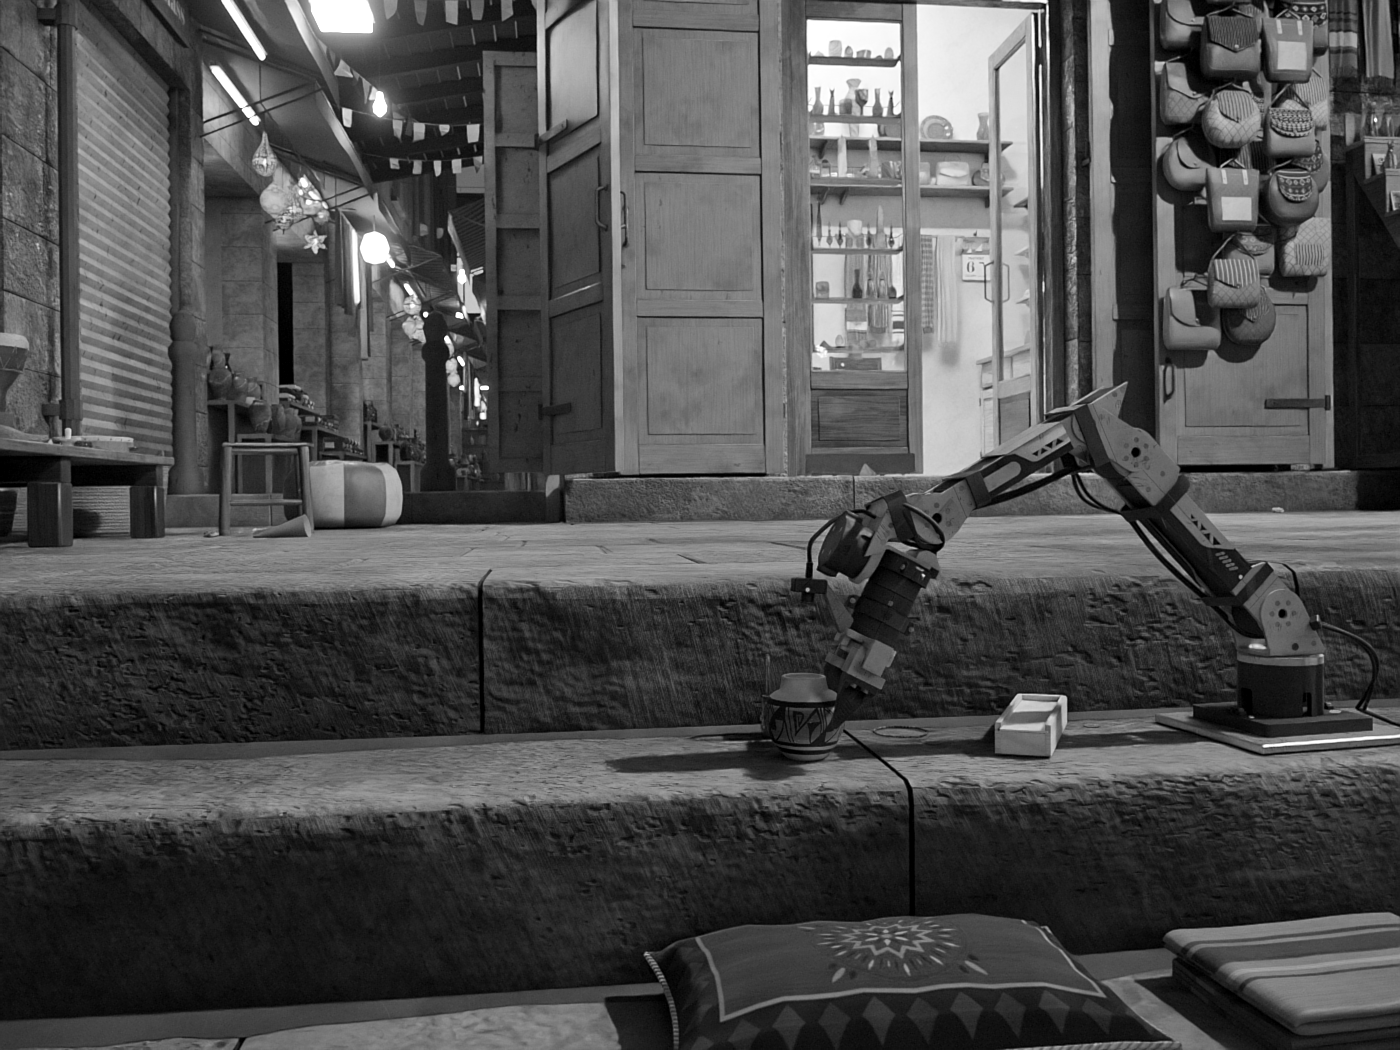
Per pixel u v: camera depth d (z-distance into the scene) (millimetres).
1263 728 1346
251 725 1419
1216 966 1094
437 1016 1112
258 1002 1123
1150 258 5623
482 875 1149
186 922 1114
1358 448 5692
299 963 1127
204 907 1116
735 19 5357
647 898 1170
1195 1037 1044
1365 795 1269
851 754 1340
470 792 1191
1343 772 1273
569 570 1669
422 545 2728
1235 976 1068
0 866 1096
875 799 1199
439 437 5754
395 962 1139
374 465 4659
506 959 1153
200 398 7924
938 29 8501
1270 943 1142
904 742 1401
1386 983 1036
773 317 5394
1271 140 5247
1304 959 1100
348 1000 1134
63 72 5427
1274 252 5469
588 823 1165
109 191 6642
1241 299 5229
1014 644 1535
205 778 1260
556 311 5171
